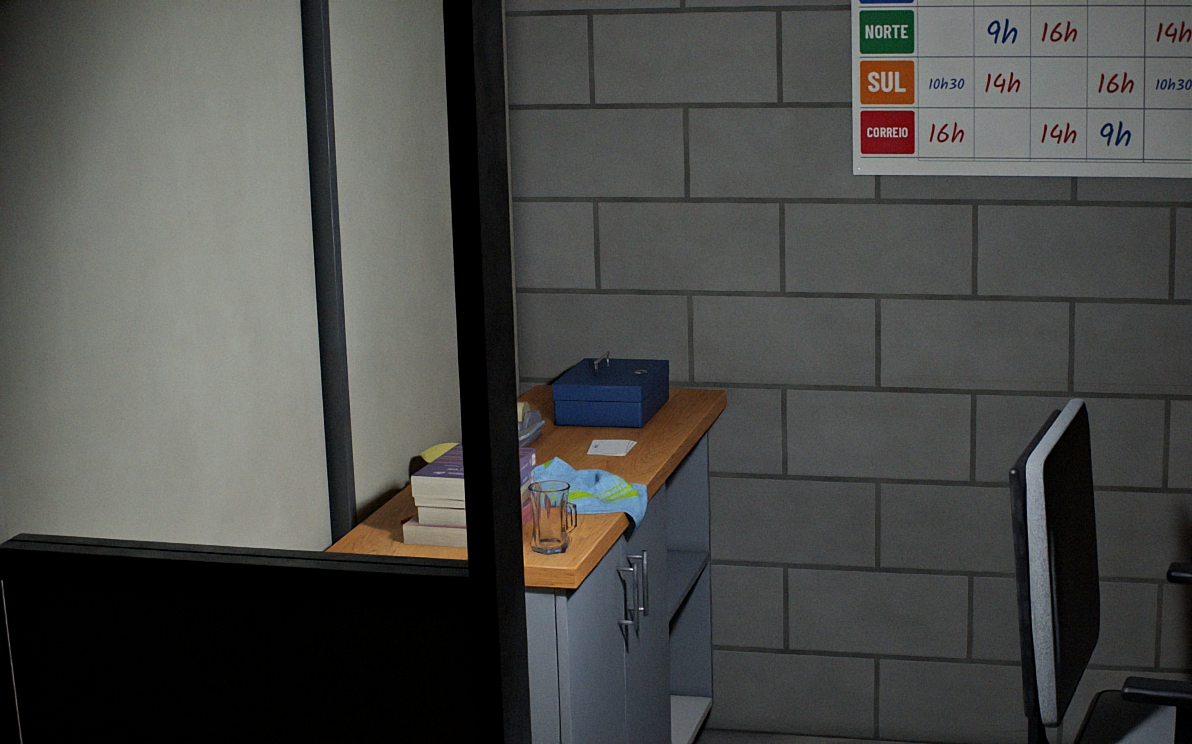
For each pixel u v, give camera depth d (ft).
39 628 7.176
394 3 11.332
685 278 13.579
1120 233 12.777
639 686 11.469
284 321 9.937
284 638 6.918
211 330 9.112
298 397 10.138
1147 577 13.228
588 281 13.756
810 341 13.457
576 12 13.358
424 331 12.009
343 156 10.648
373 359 11.178
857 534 13.673
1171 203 12.652
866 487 13.584
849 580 13.761
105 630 7.102
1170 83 12.476
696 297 13.589
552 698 9.982
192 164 8.864
